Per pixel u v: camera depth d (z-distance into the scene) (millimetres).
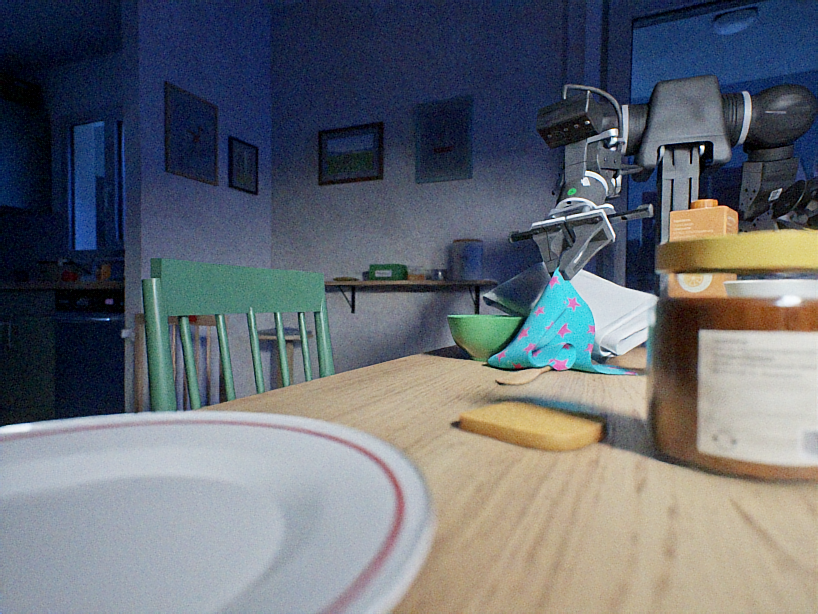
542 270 728
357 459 181
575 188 612
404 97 2582
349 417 320
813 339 203
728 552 154
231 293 782
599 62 2202
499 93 2382
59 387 2795
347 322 2736
